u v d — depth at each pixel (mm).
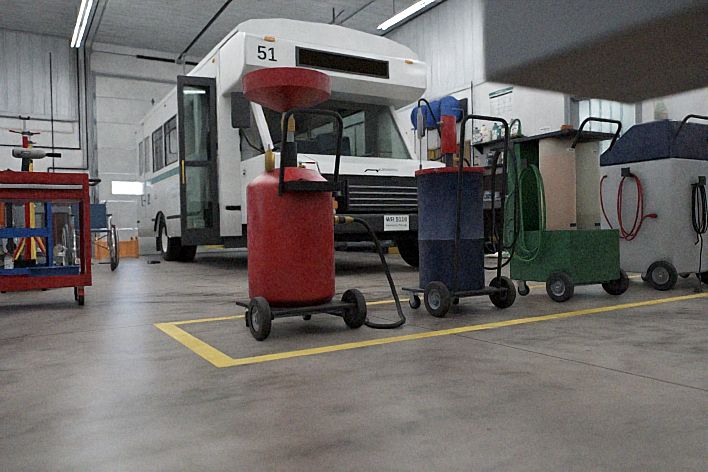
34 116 11569
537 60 532
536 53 531
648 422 1263
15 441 1237
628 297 3427
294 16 11030
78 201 3859
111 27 11385
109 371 1857
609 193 4089
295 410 1406
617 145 4013
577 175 3486
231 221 6678
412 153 6976
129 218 12473
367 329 2531
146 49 12712
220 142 6612
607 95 658
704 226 3834
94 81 12113
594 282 3438
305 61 6223
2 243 10794
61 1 10075
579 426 1248
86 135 12047
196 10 10621
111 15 10767
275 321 2820
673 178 3707
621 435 1189
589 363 1815
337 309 2533
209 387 1636
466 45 9942
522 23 544
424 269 3022
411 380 1660
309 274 2436
